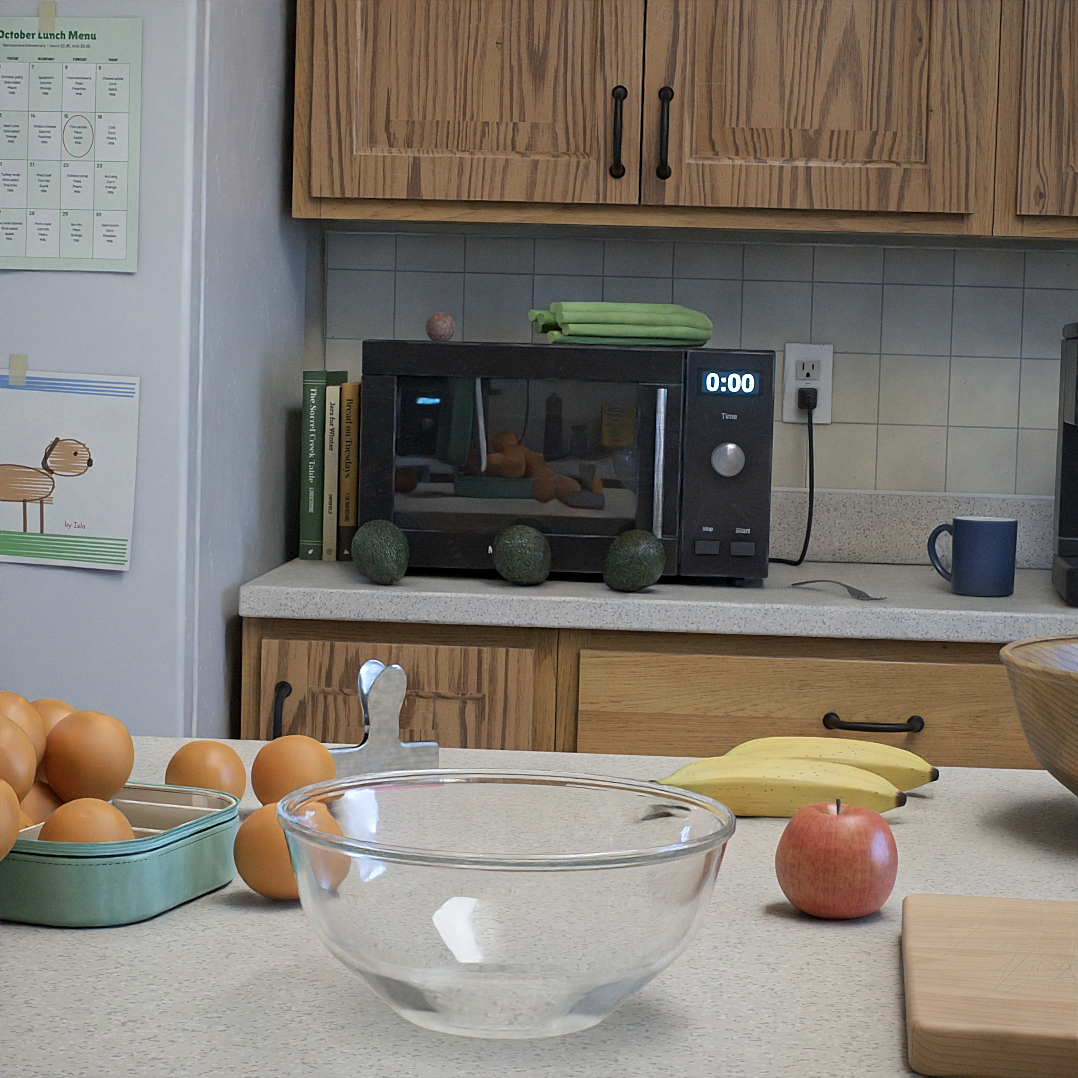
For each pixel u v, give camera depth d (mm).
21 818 1224
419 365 3024
